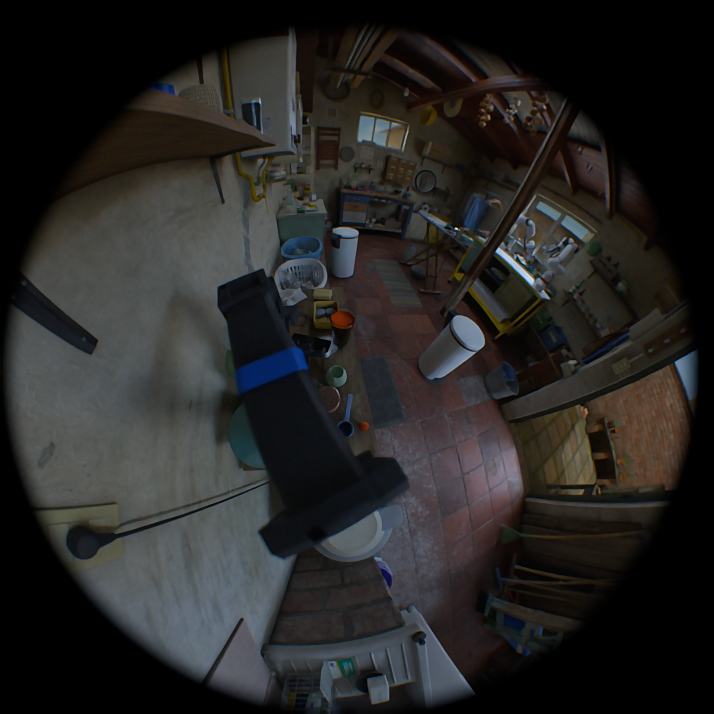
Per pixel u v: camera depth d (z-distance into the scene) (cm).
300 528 6.0
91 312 6.8
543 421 140.0
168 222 16.6
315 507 6.6
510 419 130.3
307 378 10.8
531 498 91.6
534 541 62.8
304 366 11.1
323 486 7.5
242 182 41.5
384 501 7.2
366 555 43.2
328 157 159.3
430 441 123.3
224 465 35.7
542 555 48.1
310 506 6.9
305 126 75.2
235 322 12.7
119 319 11.6
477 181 173.3
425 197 236.7
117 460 9.0
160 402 19.8
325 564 53.4
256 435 8.6
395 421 128.3
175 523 14.2
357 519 11.2
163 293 20.4
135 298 14.0
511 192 128.0
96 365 8.1
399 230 276.2
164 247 17.8
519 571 57.4
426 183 200.9
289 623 18.3
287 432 8.8
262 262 83.9
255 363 10.4
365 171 190.1
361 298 187.0
